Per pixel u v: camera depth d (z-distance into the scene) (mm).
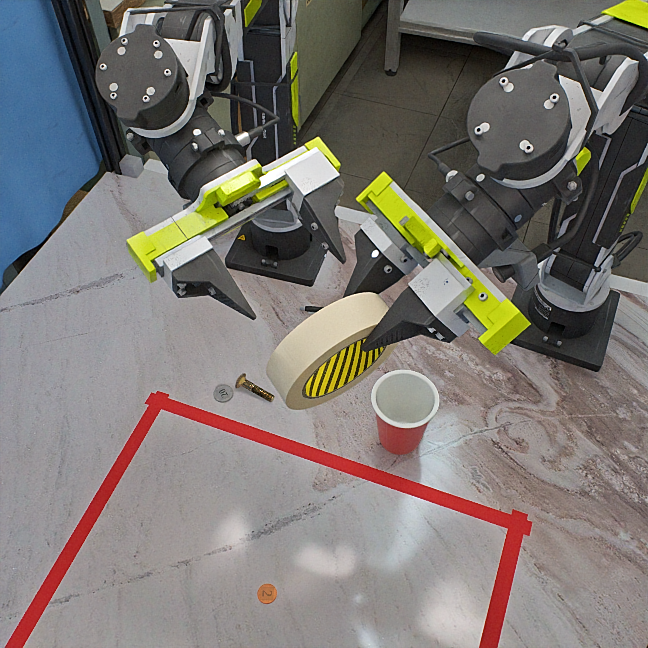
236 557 811
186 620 770
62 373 971
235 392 948
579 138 450
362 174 2296
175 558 812
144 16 581
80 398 946
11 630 766
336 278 1071
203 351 991
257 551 815
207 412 930
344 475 872
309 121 2471
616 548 812
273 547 818
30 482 872
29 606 781
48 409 936
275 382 547
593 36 531
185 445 900
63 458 891
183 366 975
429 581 792
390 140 2400
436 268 501
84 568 806
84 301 1049
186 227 553
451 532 826
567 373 960
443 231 504
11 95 991
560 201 812
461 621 766
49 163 1110
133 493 861
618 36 541
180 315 1031
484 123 442
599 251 841
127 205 1176
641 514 837
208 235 559
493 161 436
